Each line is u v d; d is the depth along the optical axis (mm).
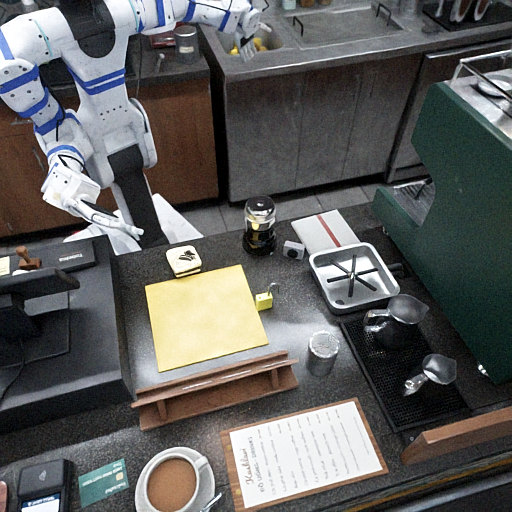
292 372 942
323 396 924
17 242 2462
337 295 1087
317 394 927
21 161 2040
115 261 1126
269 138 2237
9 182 2106
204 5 1485
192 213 2603
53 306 942
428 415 894
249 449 851
